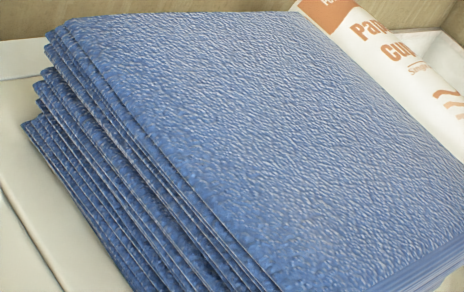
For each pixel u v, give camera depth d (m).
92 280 0.347
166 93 0.332
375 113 0.411
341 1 0.608
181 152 0.302
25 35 0.555
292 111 0.370
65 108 0.363
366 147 0.374
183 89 0.340
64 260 0.349
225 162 0.308
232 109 0.345
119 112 0.319
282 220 0.293
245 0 0.728
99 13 0.596
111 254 0.362
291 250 0.280
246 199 0.295
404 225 0.329
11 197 0.368
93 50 0.338
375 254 0.301
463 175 0.400
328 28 0.595
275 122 0.354
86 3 0.576
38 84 0.379
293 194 0.310
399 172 0.367
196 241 0.302
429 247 0.324
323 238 0.294
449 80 1.160
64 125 0.361
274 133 0.345
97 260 0.359
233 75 0.372
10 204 0.367
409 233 0.325
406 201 0.347
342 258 0.289
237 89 0.363
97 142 0.339
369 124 0.396
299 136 0.353
